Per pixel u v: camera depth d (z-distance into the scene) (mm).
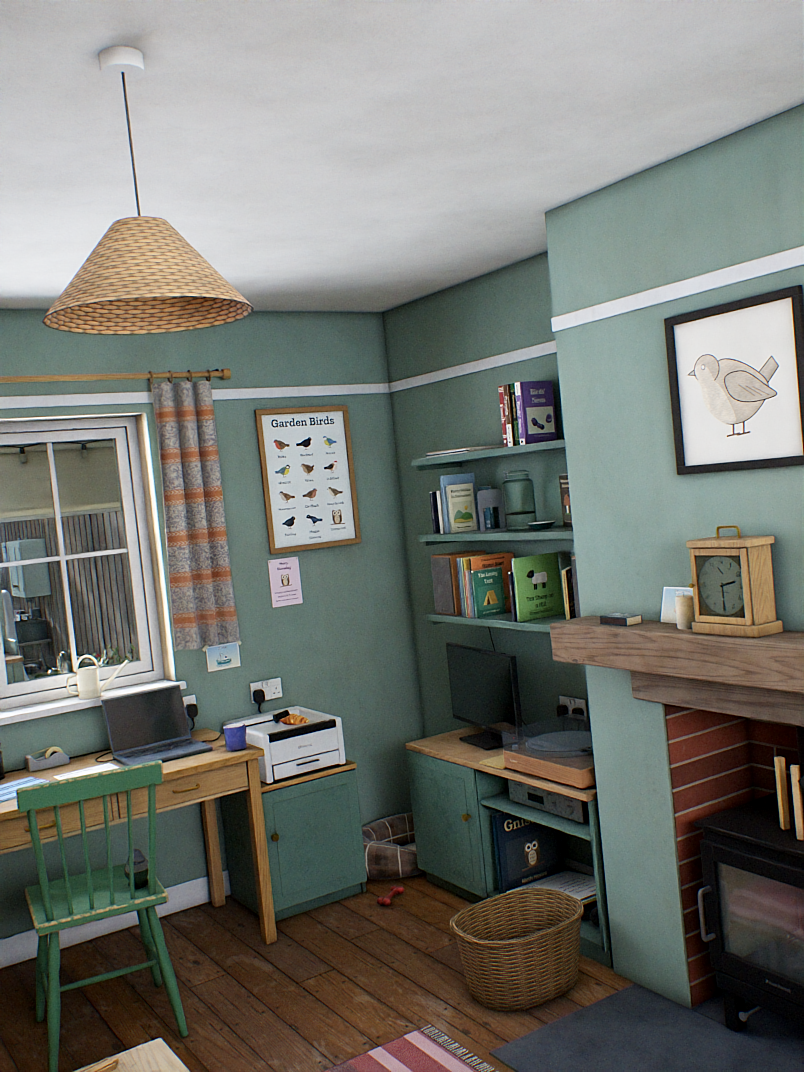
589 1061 2976
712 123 2632
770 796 3208
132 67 1889
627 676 3272
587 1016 3218
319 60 2011
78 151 2381
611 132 2621
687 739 3214
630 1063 2946
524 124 2495
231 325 4545
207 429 4375
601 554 3309
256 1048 3232
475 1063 3023
